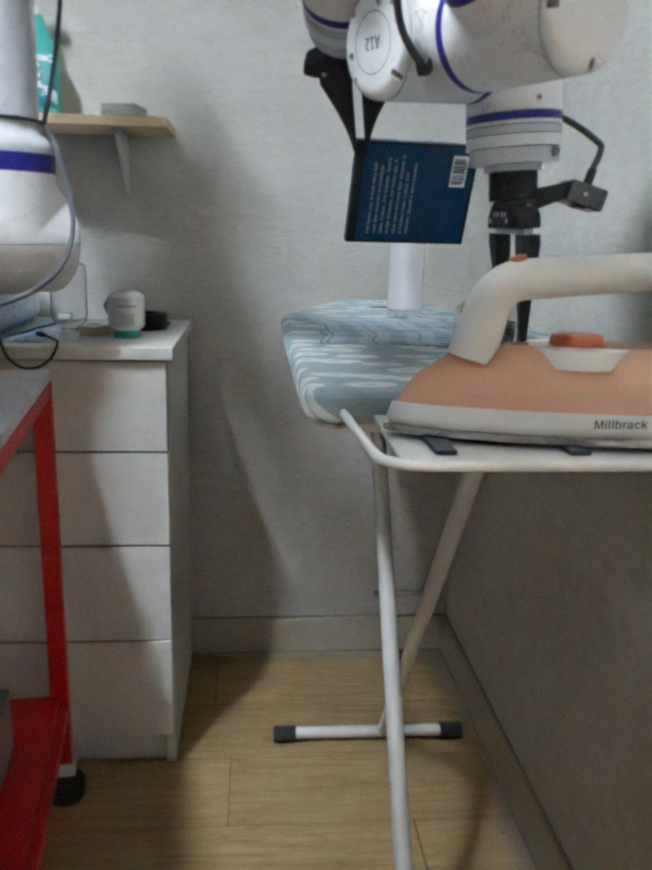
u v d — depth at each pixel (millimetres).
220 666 1944
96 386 1383
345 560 1985
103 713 1535
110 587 1474
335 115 1731
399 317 1344
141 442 1413
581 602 1197
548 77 660
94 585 1471
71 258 1215
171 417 1471
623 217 1066
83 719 1535
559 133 840
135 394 1391
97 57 1668
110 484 1427
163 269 1782
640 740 1013
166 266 1781
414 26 711
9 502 1421
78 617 1484
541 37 619
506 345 621
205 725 1711
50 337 1397
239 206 1761
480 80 703
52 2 1637
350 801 1493
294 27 1683
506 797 1509
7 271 1146
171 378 1468
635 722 1027
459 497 1028
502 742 1536
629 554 1045
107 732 1546
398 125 1746
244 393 1864
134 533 1452
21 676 1504
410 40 689
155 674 1524
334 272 1812
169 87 1692
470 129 854
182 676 1725
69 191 1156
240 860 1346
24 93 1127
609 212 1108
